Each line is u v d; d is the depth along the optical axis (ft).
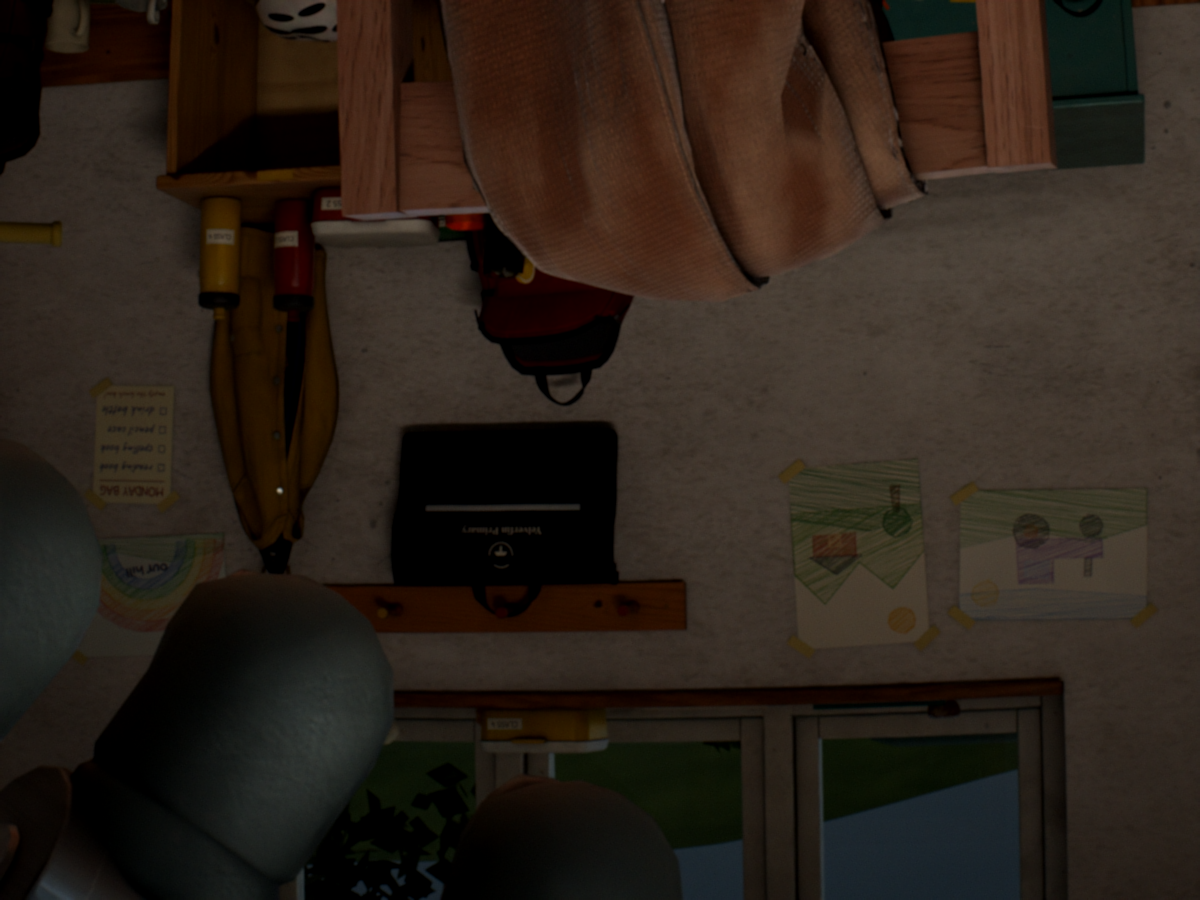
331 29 12.182
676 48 3.846
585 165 3.881
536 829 0.451
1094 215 11.846
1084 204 11.873
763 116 3.839
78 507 0.423
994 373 11.743
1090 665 11.233
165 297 12.852
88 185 13.142
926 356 11.844
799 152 3.876
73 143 13.235
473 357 12.371
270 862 0.439
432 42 12.263
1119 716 11.129
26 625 0.402
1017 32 3.953
